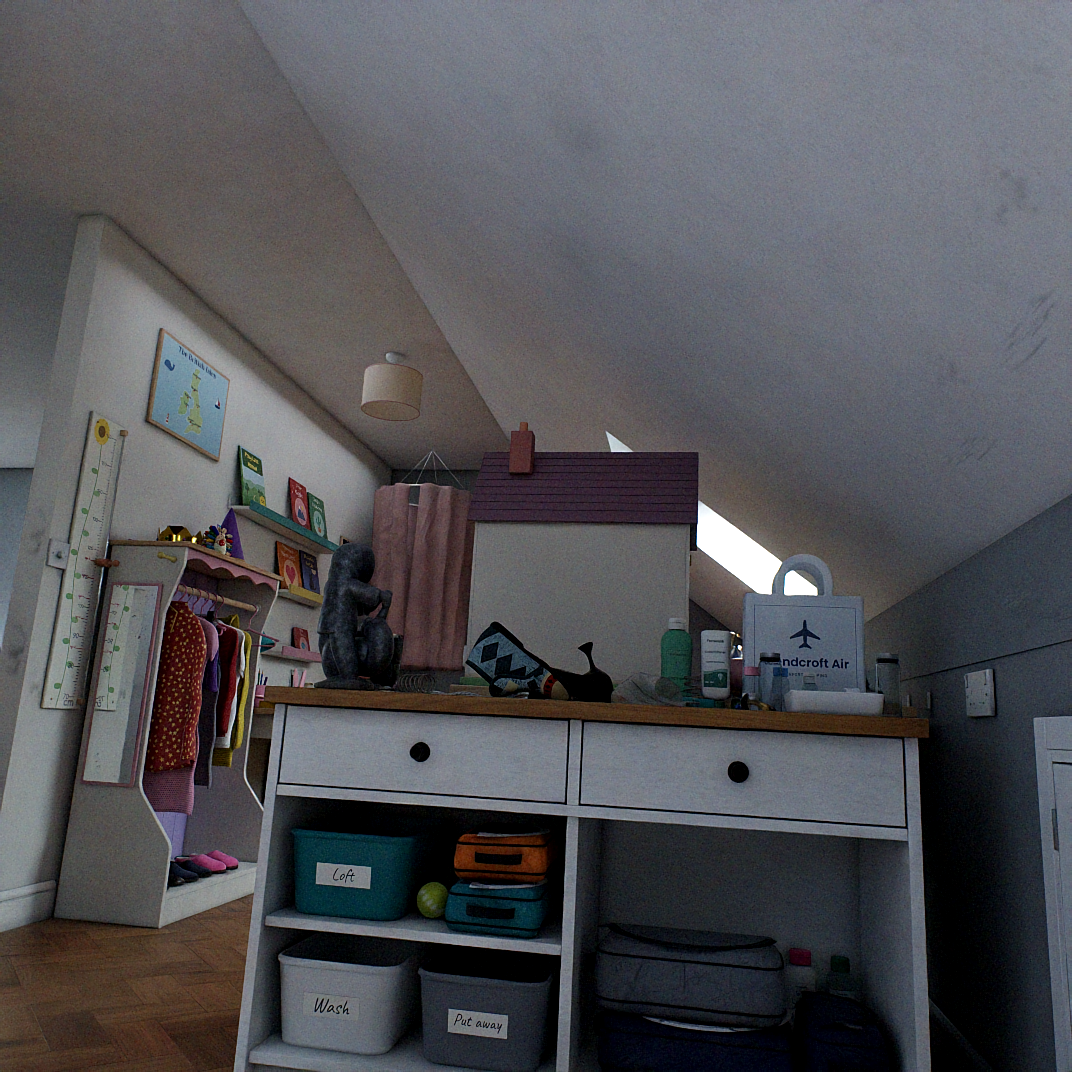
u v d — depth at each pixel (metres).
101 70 2.411
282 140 2.665
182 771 3.081
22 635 2.813
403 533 5.194
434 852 1.906
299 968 1.682
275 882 1.728
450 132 1.893
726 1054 1.570
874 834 1.530
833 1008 1.647
